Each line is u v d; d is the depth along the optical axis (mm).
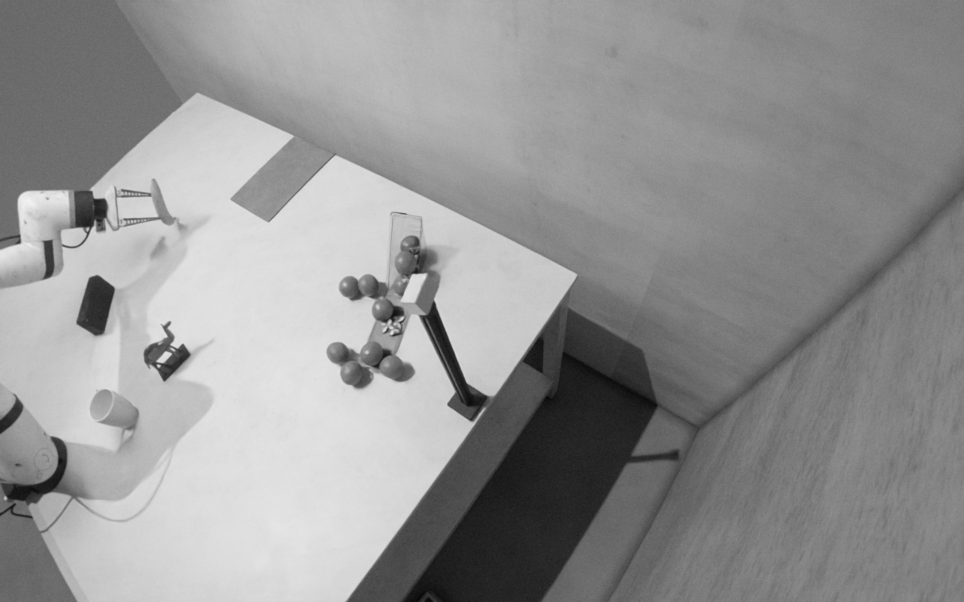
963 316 396
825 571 432
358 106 1288
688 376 1400
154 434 953
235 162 1377
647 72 694
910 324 509
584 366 1824
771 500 691
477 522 1580
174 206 1316
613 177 942
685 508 1204
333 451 908
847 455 525
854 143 558
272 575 794
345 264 1127
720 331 1122
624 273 1190
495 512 1592
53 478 891
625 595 1241
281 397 974
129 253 1244
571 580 1455
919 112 462
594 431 1698
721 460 1126
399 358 954
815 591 427
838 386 657
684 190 849
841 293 777
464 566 1510
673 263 1038
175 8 1408
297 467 896
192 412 973
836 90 520
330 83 1269
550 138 960
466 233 1136
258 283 1128
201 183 1351
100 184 1445
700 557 861
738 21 536
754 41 544
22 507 1690
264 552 816
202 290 1139
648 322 1303
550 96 863
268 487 880
